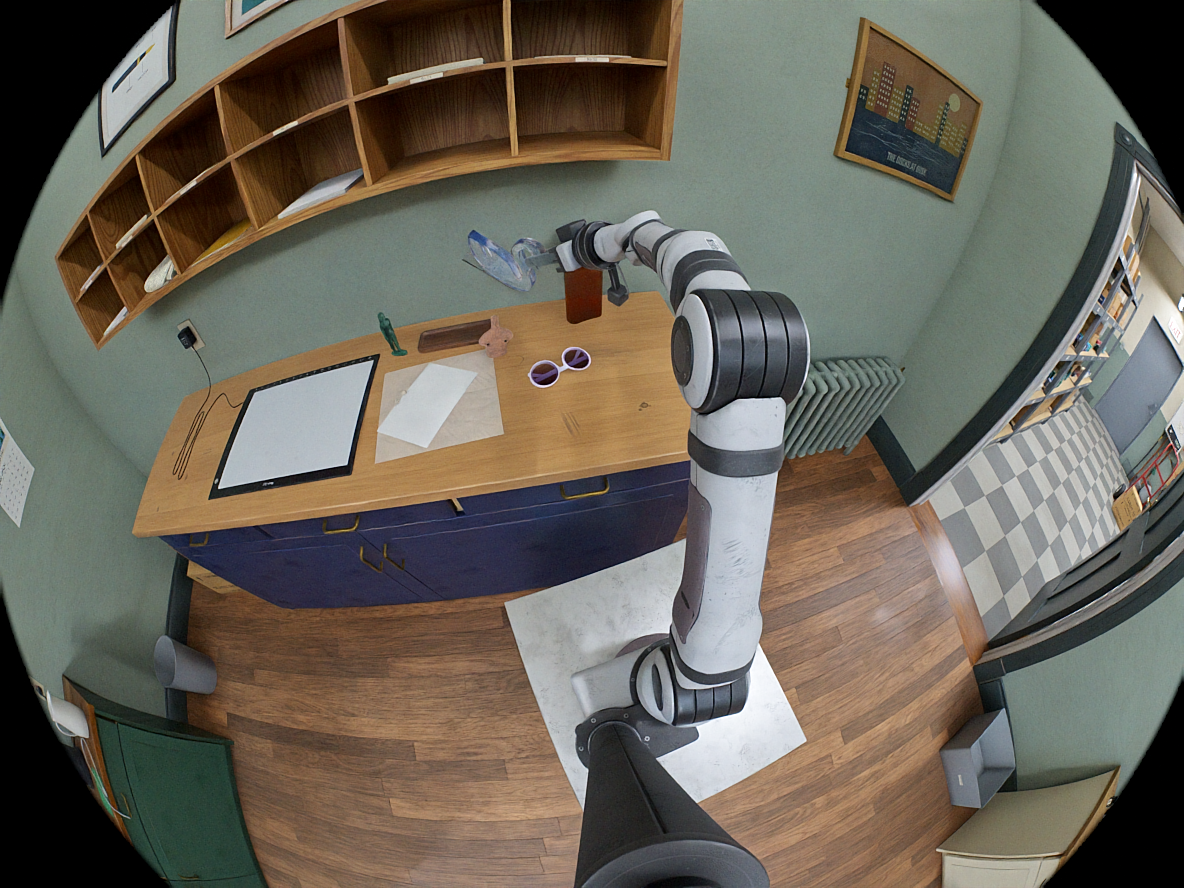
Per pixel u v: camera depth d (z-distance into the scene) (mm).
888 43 396
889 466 1748
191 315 639
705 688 281
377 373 824
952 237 959
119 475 784
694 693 280
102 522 617
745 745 484
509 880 710
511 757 1029
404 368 831
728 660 243
